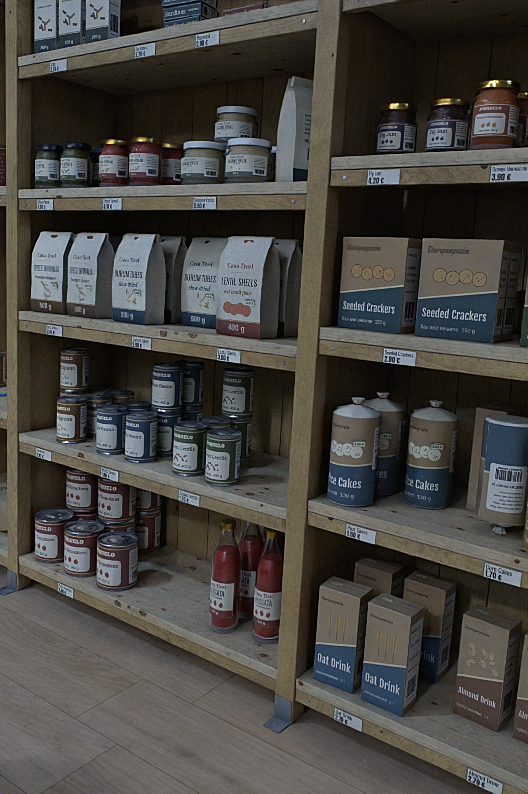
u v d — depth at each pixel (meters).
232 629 1.652
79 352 1.943
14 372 1.909
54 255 1.818
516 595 1.523
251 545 1.678
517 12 1.299
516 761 1.251
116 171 1.659
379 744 1.435
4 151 1.977
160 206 1.555
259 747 1.407
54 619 1.860
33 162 1.870
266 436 1.865
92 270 1.735
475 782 1.260
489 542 1.231
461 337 1.222
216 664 1.691
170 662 1.689
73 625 1.835
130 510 1.955
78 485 1.999
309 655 1.530
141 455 1.706
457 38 1.458
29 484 1.986
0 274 2.406
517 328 1.466
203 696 1.563
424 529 1.278
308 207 1.334
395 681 1.358
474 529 1.291
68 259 1.799
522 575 1.176
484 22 1.359
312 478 1.409
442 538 1.249
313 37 1.436
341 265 1.409
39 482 2.029
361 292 1.326
